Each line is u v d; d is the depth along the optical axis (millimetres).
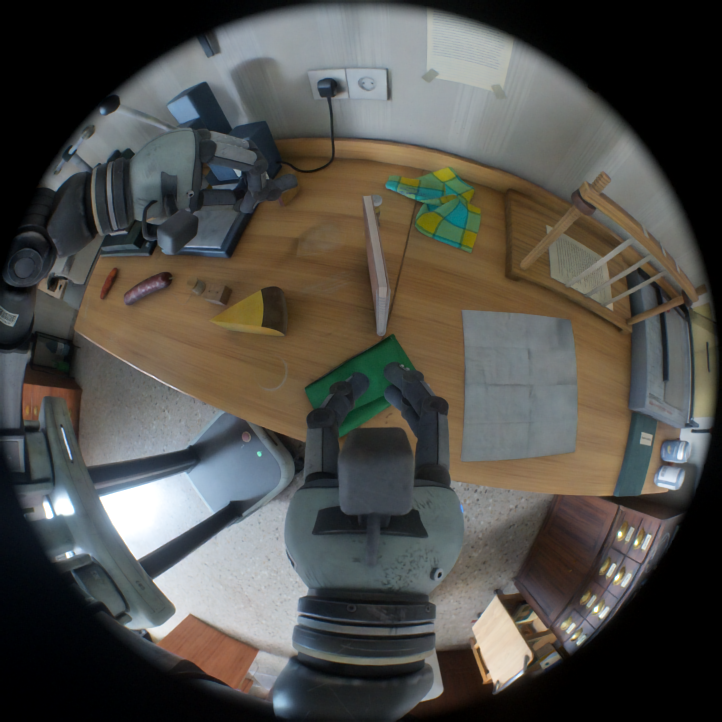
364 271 454
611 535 507
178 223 113
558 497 1008
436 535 85
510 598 864
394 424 411
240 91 306
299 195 499
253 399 438
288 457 1088
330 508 95
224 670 646
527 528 1084
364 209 270
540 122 235
